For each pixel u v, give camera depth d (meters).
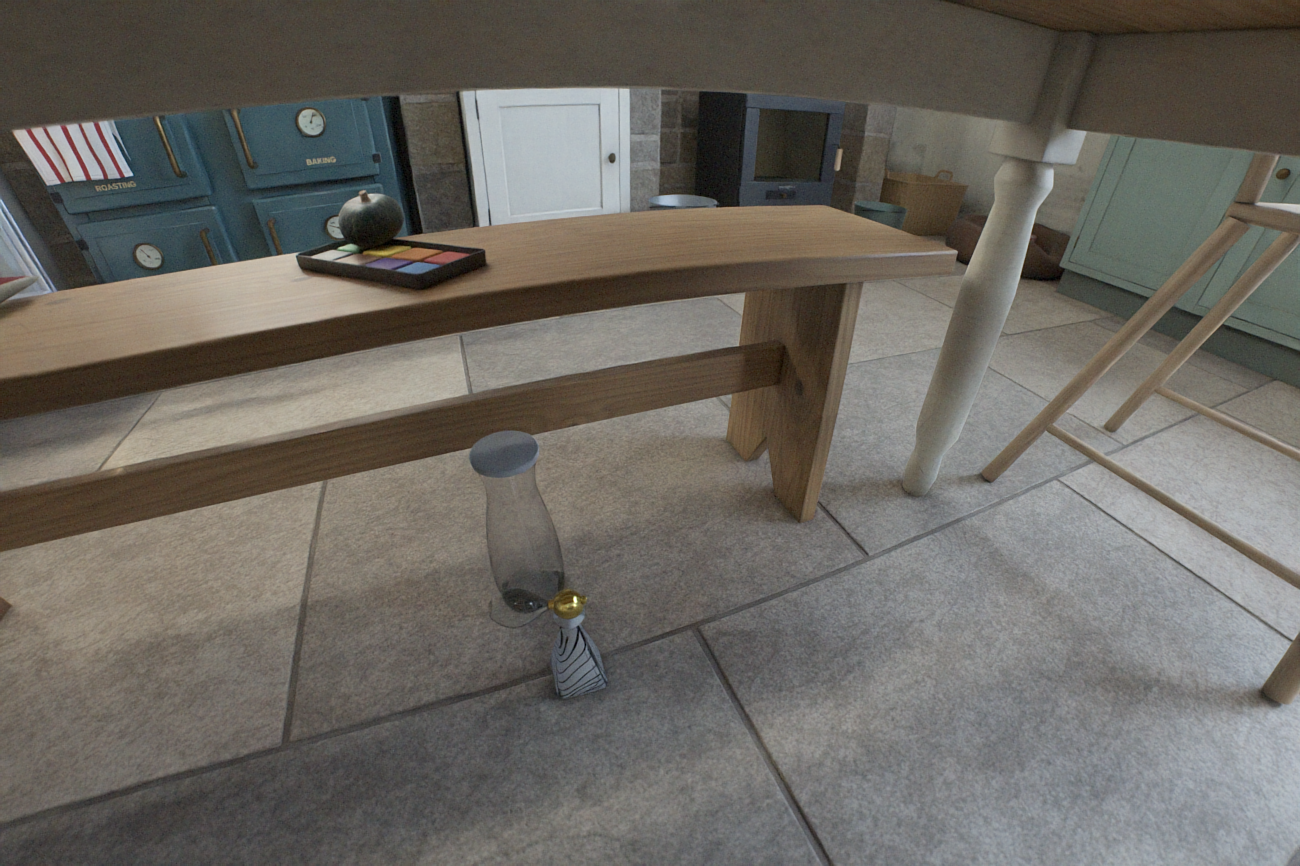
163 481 0.515
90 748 0.488
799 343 0.734
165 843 0.424
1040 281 2.126
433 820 0.467
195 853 0.420
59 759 0.474
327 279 0.476
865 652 0.640
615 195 1.900
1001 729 0.545
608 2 0.332
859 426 1.082
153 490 0.515
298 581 0.710
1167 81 0.424
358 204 0.509
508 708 0.574
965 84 0.475
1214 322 0.814
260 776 0.485
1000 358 1.400
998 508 0.868
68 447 0.972
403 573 0.735
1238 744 0.508
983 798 0.484
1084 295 1.894
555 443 1.014
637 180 2.053
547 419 0.682
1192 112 0.414
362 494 0.876
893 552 0.785
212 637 0.621
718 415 1.105
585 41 0.342
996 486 0.920
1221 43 0.380
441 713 0.563
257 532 0.787
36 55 0.230
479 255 0.484
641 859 0.448
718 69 0.387
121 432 1.024
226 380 1.230
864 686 0.600
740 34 0.376
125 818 0.437
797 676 0.615
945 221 2.725
